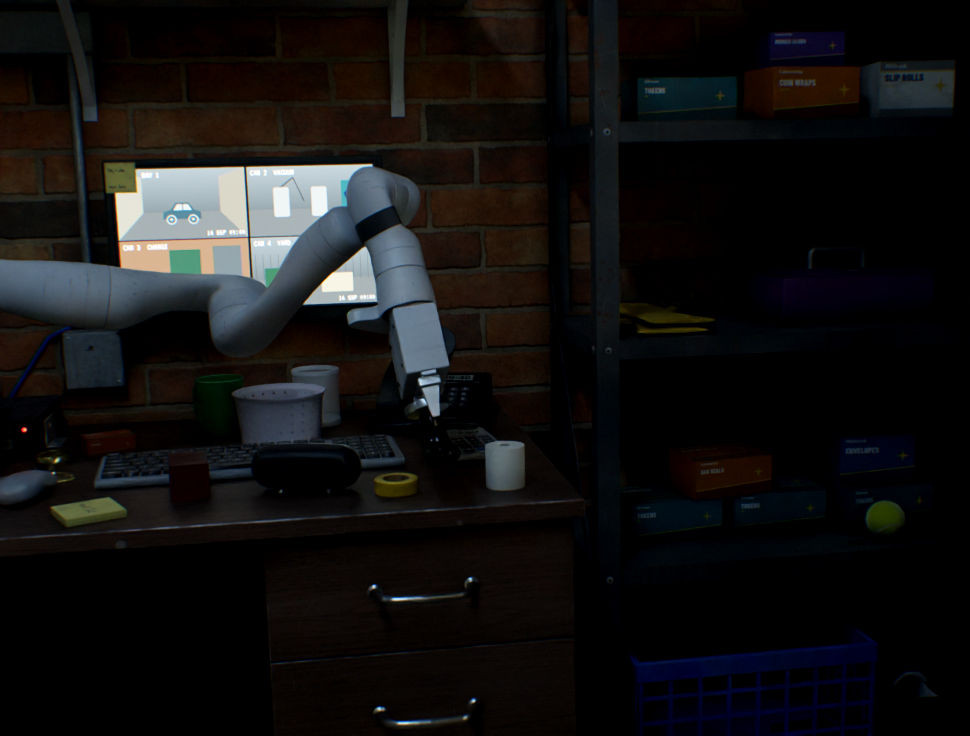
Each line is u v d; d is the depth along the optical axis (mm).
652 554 2019
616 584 1947
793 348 1932
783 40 1989
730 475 2082
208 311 1758
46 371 2103
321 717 1570
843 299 2008
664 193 2230
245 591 2057
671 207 2237
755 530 2116
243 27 2060
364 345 2186
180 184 2004
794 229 2283
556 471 1707
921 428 2383
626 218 2226
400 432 1976
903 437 2136
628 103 2005
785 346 1929
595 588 1962
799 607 2378
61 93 2030
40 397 2049
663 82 1944
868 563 2019
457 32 2120
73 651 2026
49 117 2034
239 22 2058
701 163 2232
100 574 2012
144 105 2055
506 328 2224
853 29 2236
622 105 2048
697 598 2328
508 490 1610
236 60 2067
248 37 2064
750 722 2250
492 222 2187
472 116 2149
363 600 1553
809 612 2425
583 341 1974
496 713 1610
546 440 2273
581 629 2350
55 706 2205
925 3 2250
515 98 2156
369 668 1570
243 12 2056
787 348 1930
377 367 2197
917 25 2255
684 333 1924
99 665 2037
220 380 2036
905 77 2027
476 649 1590
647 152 2212
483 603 1580
